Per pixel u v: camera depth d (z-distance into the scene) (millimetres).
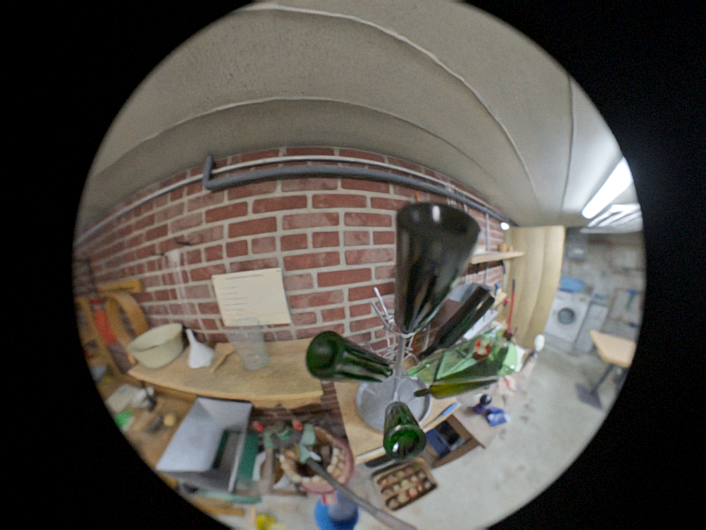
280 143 339
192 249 302
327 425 622
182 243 254
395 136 367
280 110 199
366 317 574
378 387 503
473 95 119
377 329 602
